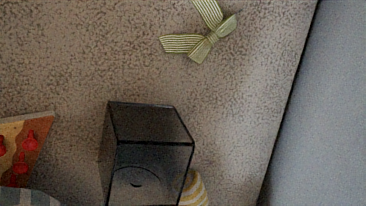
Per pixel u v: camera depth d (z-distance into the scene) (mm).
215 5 361
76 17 330
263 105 448
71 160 401
